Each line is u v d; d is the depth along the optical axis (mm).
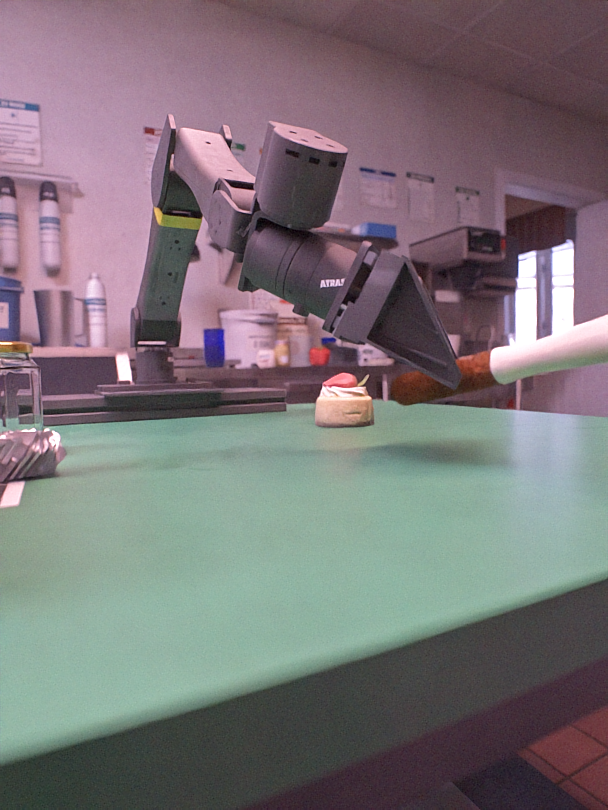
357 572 194
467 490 317
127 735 114
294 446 518
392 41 2705
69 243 2140
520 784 807
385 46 2748
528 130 3343
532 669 172
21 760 104
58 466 434
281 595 176
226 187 494
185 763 120
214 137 633
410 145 2913
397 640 146
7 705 117
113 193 2209
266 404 934
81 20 2110
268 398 936
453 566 197
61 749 108
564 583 178
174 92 2302
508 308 4782
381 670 144
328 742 137
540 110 3388
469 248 2521
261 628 153
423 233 2984
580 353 314
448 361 377
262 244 433
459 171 3087
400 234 2909
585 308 3788
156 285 803
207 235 2395
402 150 2889
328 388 688
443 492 314
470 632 158
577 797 1044
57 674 130
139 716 115
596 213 3666
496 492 310
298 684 132
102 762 112
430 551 214
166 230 726
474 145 3133
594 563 195
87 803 111
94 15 2131
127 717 114
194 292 2393
